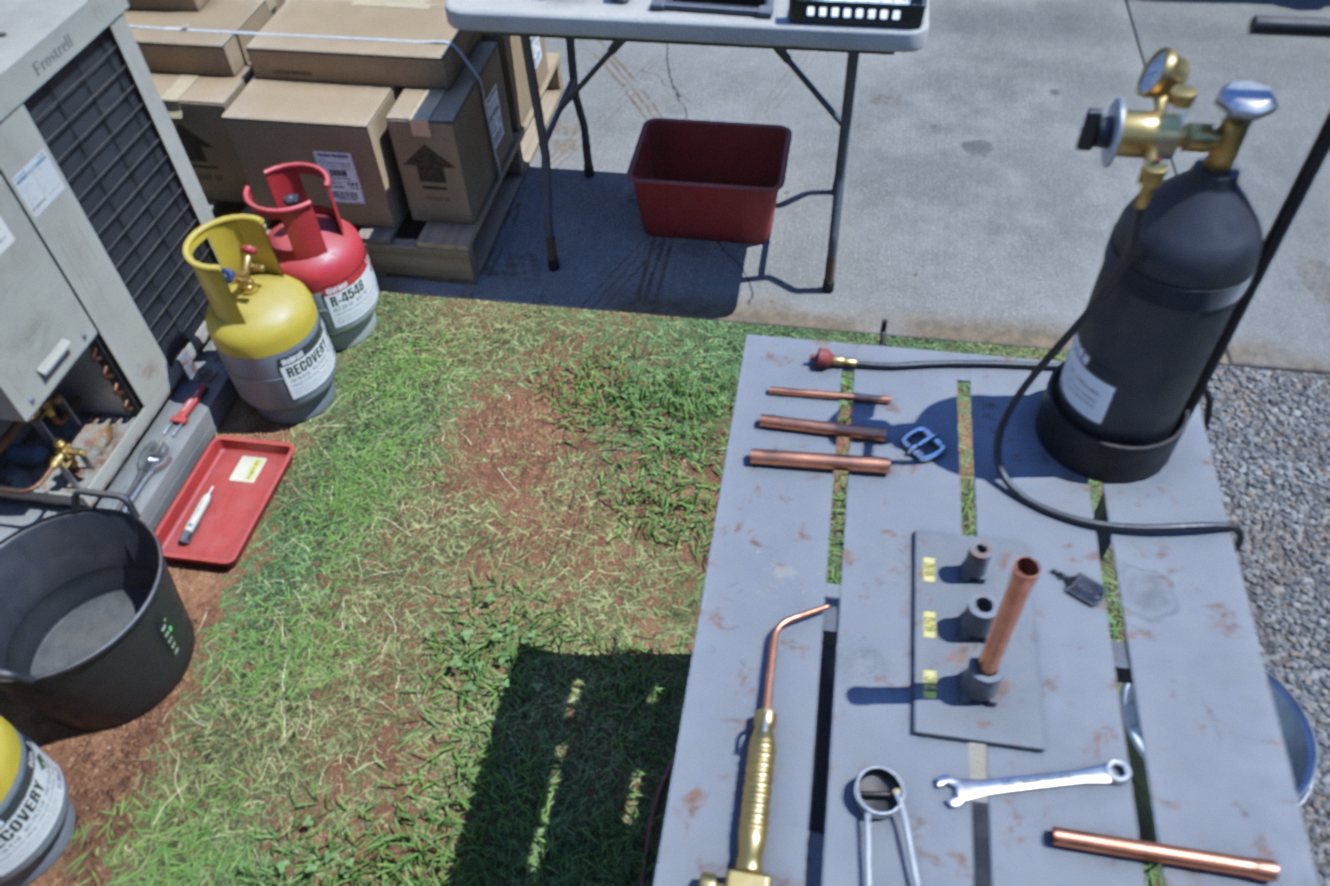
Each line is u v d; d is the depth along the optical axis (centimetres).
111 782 179.5
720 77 336.1
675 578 204.6
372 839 171.2
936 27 354.4
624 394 239.0
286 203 229.1
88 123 199.1
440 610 201.2
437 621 199.5
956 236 275.5
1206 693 97.9
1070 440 114.3
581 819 172.4
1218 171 92.2
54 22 187.7
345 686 190.6
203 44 254.3
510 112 289.5
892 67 337.0
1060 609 104.6
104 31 200.9
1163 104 91.5
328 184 227.7
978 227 277.9
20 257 183.9
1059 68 333.2
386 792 176.6
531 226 284.5
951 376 127.6
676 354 248.3
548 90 330.7
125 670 176.1
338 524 216.4
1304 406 231.0
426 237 261.5
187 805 176.3
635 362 247.0
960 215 281.7
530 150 307.4
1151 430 110.4
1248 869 85.4
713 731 96.8
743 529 112.7
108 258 206.3
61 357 196.4
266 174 232.2
